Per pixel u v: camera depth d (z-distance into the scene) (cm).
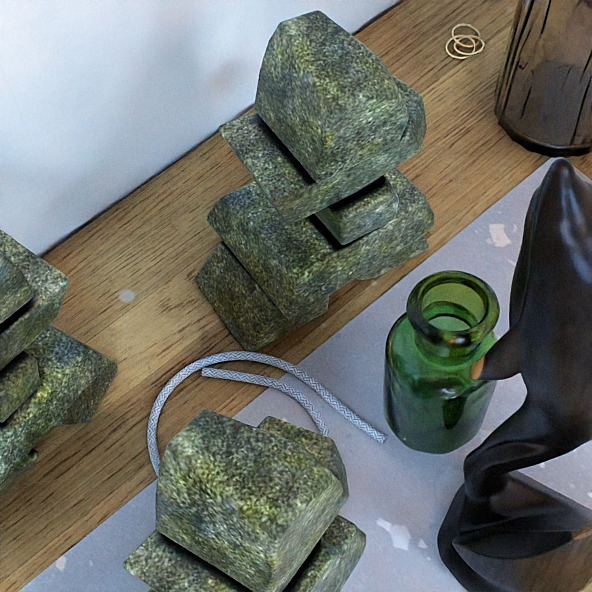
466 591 74.8
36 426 74.0
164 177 89.1
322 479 58.5
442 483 78.1
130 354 82.3
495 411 80.5
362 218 76.4
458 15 96.7
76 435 79.5
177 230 87.0
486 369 60.2
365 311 83.9
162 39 81.1
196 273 85.3
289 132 72.3
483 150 90.6
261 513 56.9
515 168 89.9
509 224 87.4
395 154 74.8
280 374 81.8
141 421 80.0
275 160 73.4
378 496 77.7
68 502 77.4
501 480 73.2
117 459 78.8
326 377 81.6
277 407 80.5
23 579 75.0
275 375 81.7
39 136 78.7
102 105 81.1
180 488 58.6
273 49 71.0
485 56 94.8
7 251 70.3
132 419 80.1
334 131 69.3
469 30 96.0
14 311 67.7
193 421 58.6
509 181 89.3
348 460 78.8
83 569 75.2
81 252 86.0
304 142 71.3
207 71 86.7
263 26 87.9
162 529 61.5
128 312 83.8
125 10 76.9
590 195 53.4
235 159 89.9
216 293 83.2
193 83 86.4
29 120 77.1
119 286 84.8
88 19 75.1
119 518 76.8
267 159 73.5
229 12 84.2
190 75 85.6
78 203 85.9
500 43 95.4
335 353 82.4
